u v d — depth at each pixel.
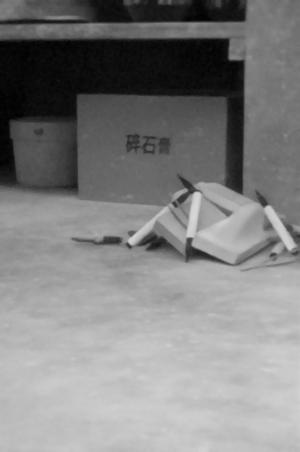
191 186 1.515
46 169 2.051
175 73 2.322
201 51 2.288
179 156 1.780
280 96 1.577
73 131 2.043
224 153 1.742
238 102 1.778
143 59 2.348
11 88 2.426
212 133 1.745
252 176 1.618
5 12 1.872
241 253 1.320
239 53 1.613
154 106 1.785
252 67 1.587
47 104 2.471
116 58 2.376
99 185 1.860
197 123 1.754
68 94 2.443
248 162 1.617
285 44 1.560
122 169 1.834
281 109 1.580
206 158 1.758
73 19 1.723
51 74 2.453
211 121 1.742
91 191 1.870
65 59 2.431
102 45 2.385
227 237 1.340
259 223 1.393
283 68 1.567
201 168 1.765
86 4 1.967
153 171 1.807
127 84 2.376
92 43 2.394
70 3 1.917
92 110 1.840
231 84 2.272
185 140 1.770
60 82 2.447
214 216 1.447
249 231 1.366
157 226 1.382
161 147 1.792
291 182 1.594
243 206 1.385
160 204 1.812
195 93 2.021
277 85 1.576
